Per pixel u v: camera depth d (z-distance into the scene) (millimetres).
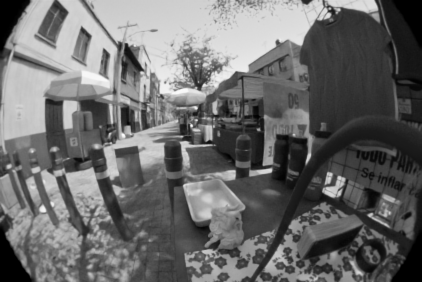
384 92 186
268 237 239
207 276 155
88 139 2730
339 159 567
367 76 247
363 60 239
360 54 242
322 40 411
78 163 2201
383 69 158
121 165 1784
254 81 2477
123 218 853
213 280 147
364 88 279
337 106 437
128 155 1851
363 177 391
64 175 664
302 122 2680
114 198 804
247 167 1000
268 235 246
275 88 2374
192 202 404
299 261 152
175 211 357
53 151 572
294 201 56
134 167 1928
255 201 398
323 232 148
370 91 252
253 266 170
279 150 512
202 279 149
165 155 811
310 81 572
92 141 2932
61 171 632
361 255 73
